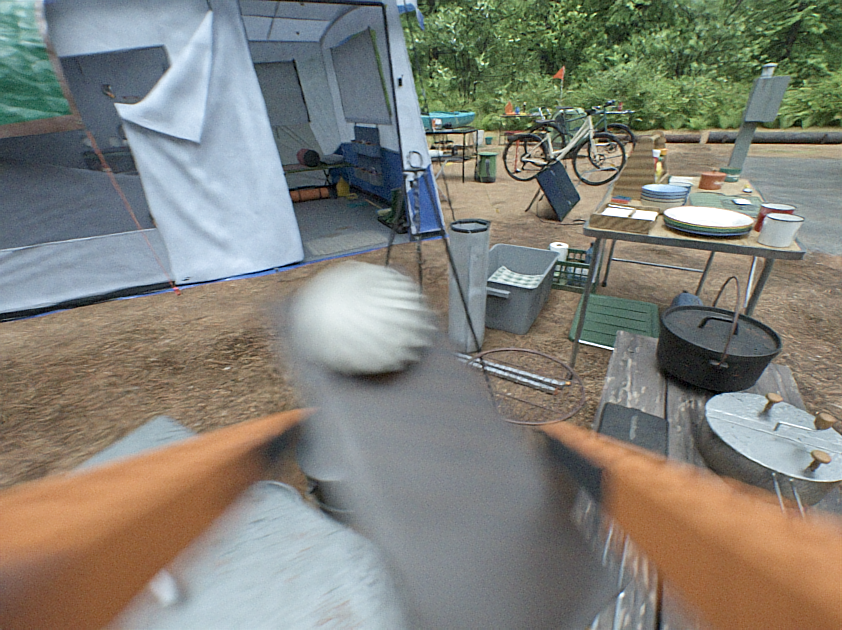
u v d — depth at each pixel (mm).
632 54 10635
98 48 2266
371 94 3833
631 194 1657
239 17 2463
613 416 824
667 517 62
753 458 656
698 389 943
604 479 81
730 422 729
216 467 70
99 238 2525
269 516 378
